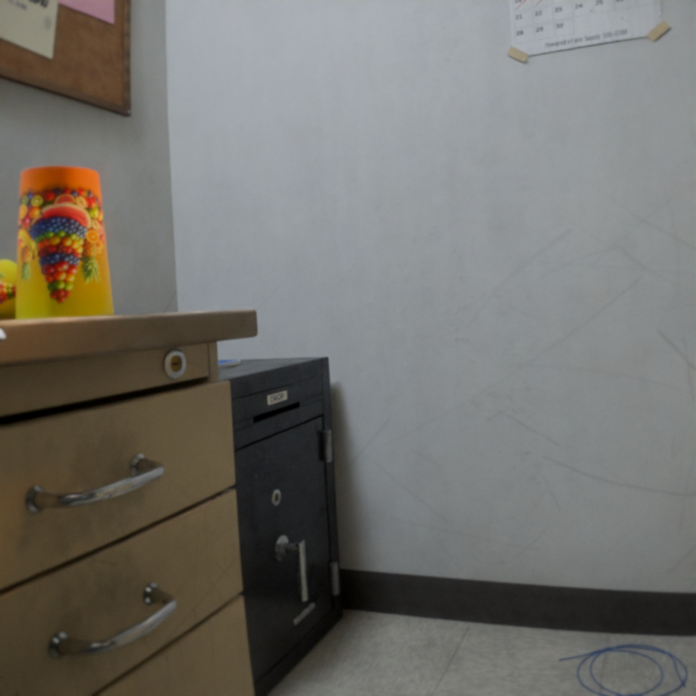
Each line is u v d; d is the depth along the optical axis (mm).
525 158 1377
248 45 1595
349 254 1512
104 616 493
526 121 1376
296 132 1554
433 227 1444
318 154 1536
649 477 1301
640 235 1303
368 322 1497
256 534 1177
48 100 1304
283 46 1564
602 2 1321
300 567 1220
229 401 678
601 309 1328
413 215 1460
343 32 1512
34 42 1248
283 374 1293
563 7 1347
